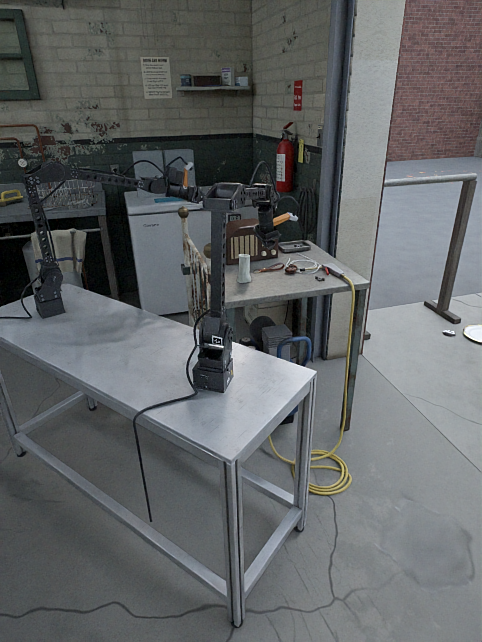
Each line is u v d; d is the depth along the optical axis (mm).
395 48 1989
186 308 3250
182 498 1785
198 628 1347
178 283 3143
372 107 2079
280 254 2090
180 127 3253
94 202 2941
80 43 2856
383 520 1678
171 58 3041
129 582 1478
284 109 2756
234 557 1173
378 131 2141
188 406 1185
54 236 2688
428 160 10777
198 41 3043
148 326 1606
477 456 1965
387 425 2159
